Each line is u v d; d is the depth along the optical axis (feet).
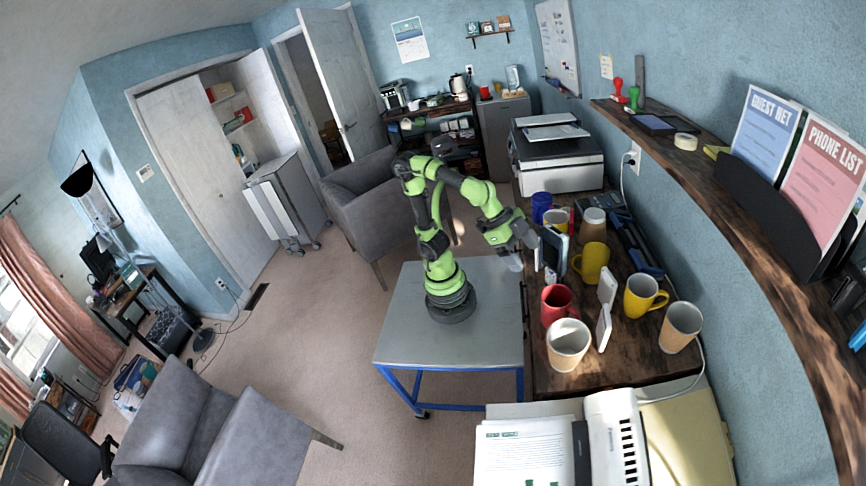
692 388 1.538
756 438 0.825
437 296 3.003
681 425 1.370
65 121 3.448
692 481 1.021
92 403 5.106
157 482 1.753
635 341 2.005
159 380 2.896
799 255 0.512
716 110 1.319
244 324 7.021
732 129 1.201
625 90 2.759
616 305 2.336
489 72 8.507
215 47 6.557
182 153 6.026
